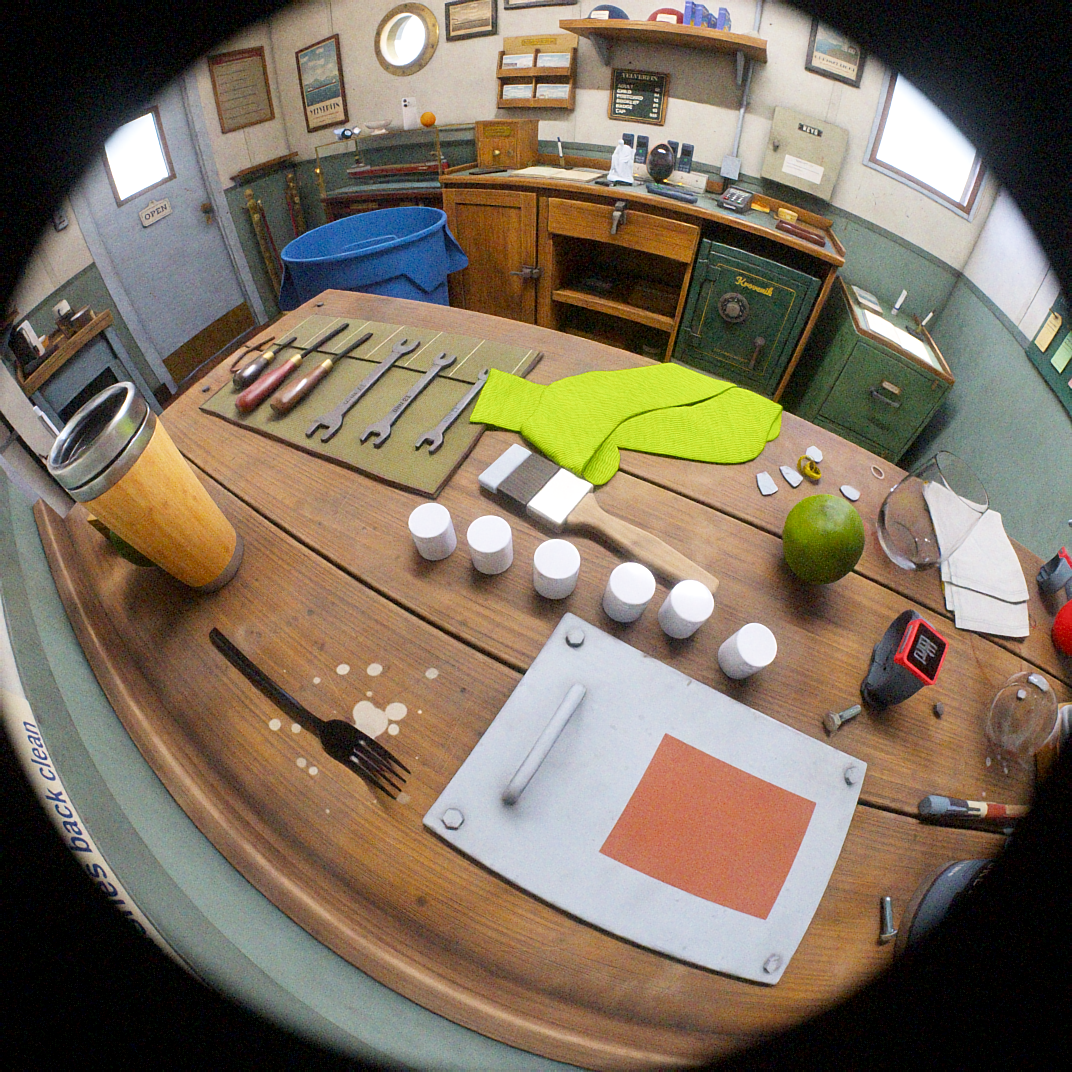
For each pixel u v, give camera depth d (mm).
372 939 129
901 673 209
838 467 380
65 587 218
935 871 143
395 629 276
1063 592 273
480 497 346
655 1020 122
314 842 187
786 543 285
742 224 975
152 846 101
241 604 279
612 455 370
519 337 494
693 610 255
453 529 307
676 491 355
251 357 495
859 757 215
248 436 393
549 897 172
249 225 1855
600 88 1087
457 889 179
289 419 401
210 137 1251
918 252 965
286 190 1809
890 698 218
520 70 1072
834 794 196
